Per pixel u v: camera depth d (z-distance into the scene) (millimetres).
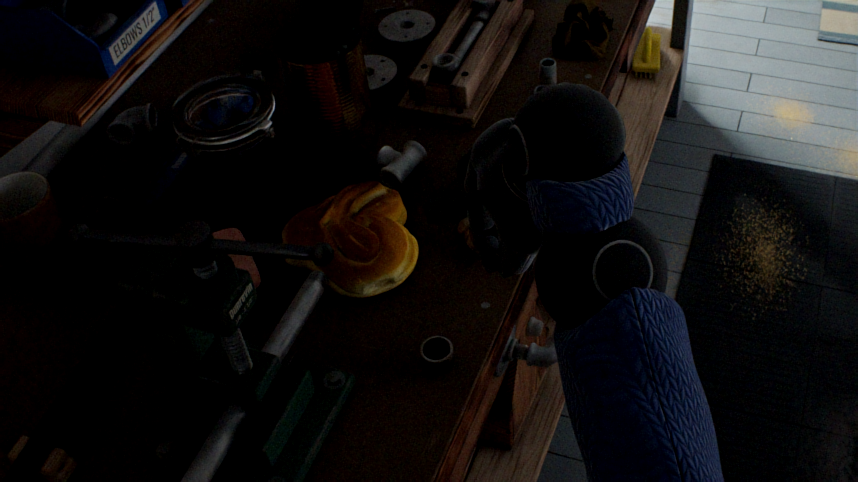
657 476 598
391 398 892
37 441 847
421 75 1162
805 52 2681
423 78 1157
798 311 2024
